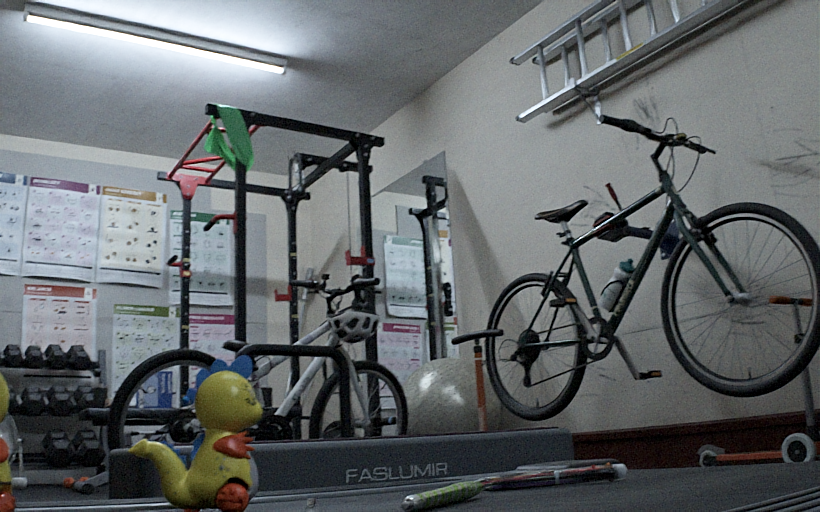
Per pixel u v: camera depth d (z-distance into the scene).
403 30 4.103
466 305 4.253
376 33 4.117
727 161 2.834
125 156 5.459
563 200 3.636
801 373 2.274
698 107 2.972
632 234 2.905
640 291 3.171
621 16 3.199
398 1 3.819
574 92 3.465
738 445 2.639
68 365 4.602
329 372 5.687
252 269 5.814
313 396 5.857
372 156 5.382
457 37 4.208
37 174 5.044
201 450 0.529
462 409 3.553
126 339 5.127
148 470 0.781
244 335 3.578
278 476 0.850
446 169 4.545
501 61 4.155
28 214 4.932
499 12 3.969
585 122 3.544
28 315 4.785
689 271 2.956
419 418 3.592
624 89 3.338
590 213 3.470
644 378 2.788
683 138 2.676
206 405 0.531
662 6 3.167
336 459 0.894
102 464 4.338
